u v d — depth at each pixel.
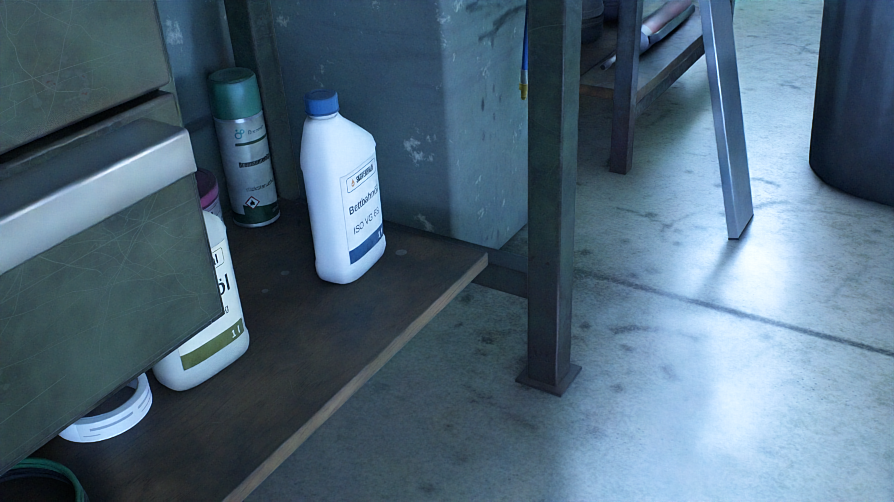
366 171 1.018
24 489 0.778
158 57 0.446
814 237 1.458
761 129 1.857
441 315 1.313
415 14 1.165
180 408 0.864
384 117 1.280
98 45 0.414
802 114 1.917
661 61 1.788
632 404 1.119
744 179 1.471
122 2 0.420
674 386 1.145
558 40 0.909
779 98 2.005
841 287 1.326
